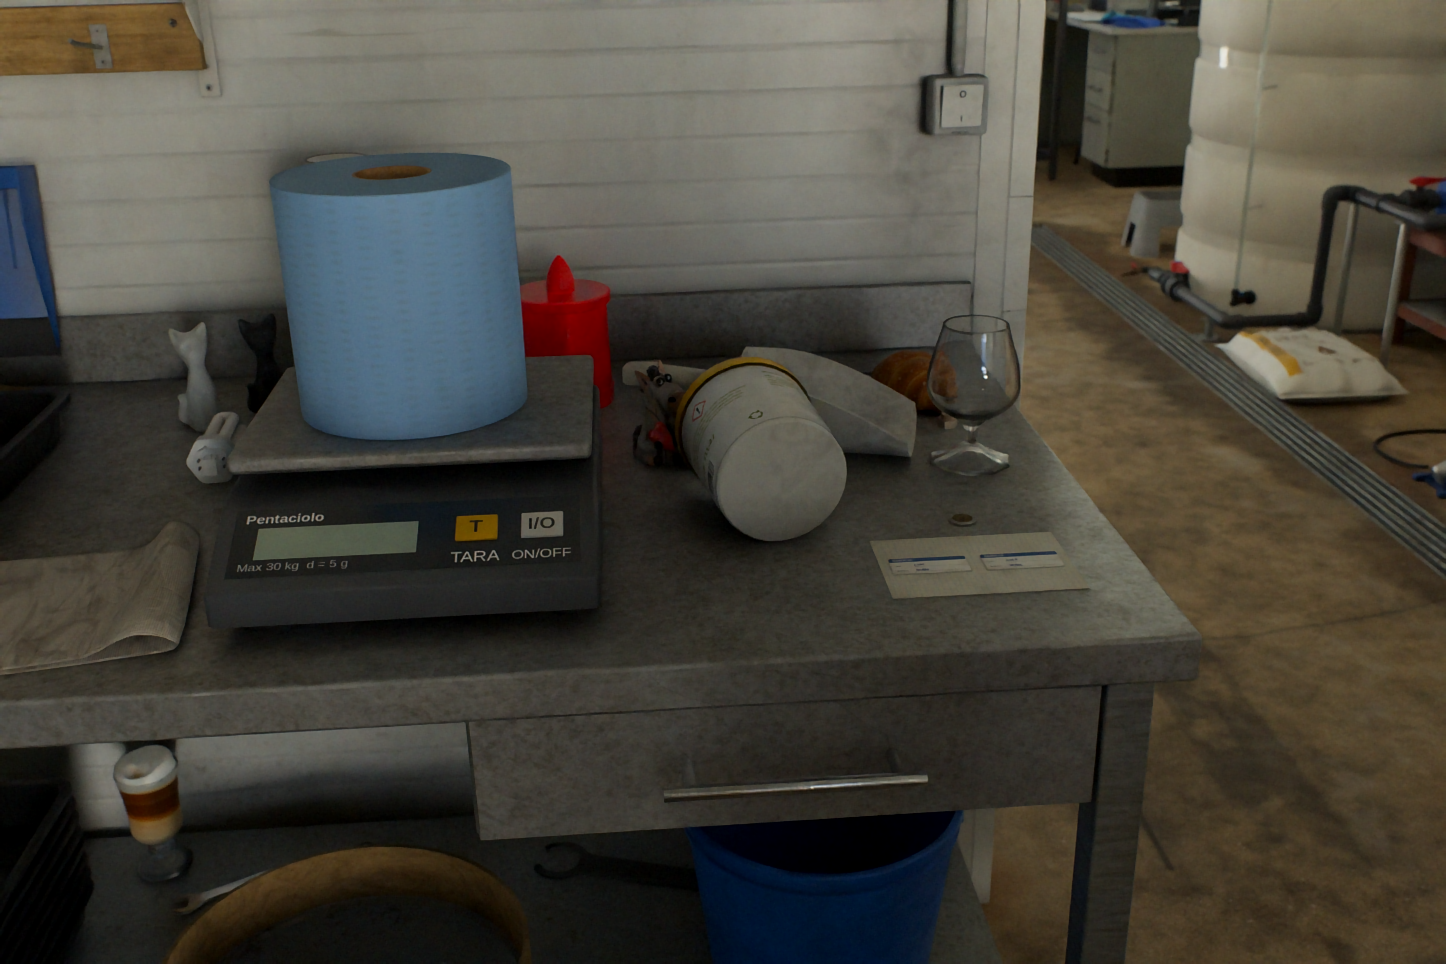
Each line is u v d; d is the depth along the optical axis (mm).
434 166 1201
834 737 1111
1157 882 2138
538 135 1640
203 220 1648
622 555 1223
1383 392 4039
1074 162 7657
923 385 1526
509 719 1055
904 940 1447
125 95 1590
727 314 1721
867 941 1419
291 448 1154
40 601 1152
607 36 1605
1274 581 3049
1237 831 2249
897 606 1126
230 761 1919
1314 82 4461
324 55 1590
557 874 1815
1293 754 2444
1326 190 4395
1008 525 1264
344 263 1111
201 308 1686
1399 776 2377
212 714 1034
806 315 1729
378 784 1950
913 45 1633
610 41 1607
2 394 1492
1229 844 2219
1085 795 1149
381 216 1096
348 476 1182
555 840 1887
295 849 1881
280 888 1717
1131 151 6975
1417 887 2115
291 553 1104
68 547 1262
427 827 1919
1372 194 4271
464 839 1893
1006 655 1065
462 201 1119
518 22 1592
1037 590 1144
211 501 1353
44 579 1190
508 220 1177
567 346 1530
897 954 1450
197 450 1381
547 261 1696
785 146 1666
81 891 1697
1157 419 3986
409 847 1741
